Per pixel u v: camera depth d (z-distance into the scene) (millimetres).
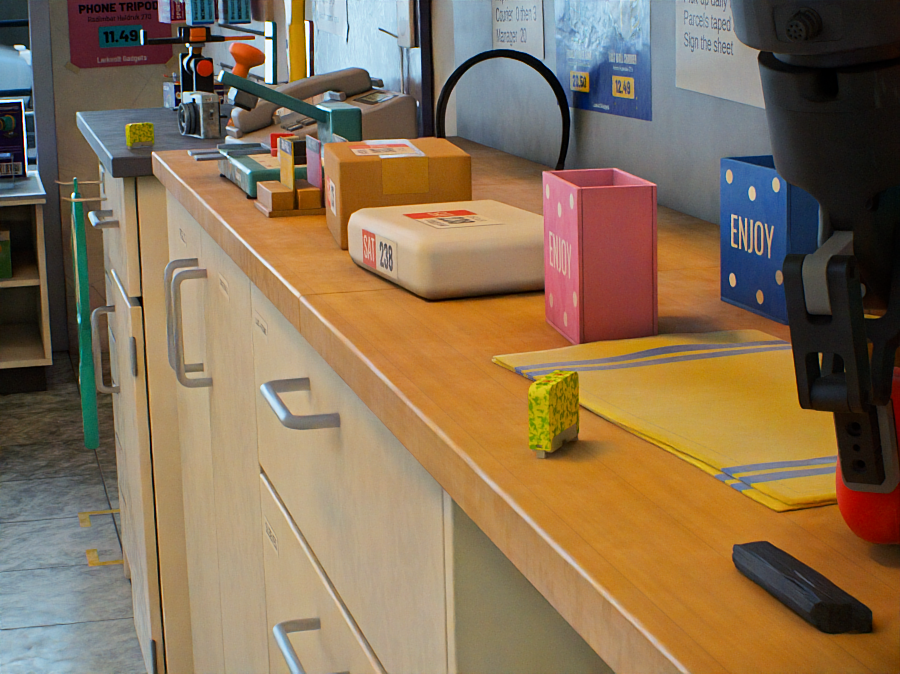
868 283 687
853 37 640
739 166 1246
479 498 885
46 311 5078
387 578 1191
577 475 870
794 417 955
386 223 1393
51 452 4499
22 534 3848
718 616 679
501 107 2293
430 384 1062
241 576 1940
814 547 755
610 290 1136
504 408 1002
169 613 2714
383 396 1085
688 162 1703
